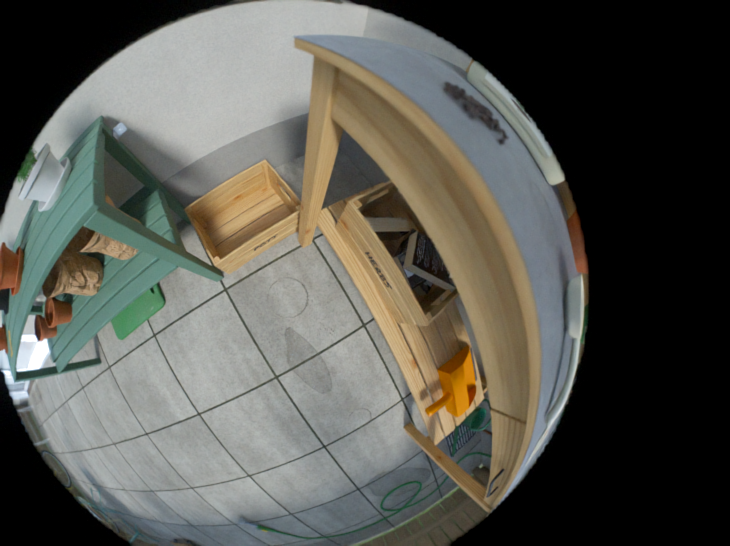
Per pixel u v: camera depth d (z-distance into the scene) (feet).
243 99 1.589
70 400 2.759
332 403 2.824
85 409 2.756
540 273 0.270
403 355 2.166
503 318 0.480
